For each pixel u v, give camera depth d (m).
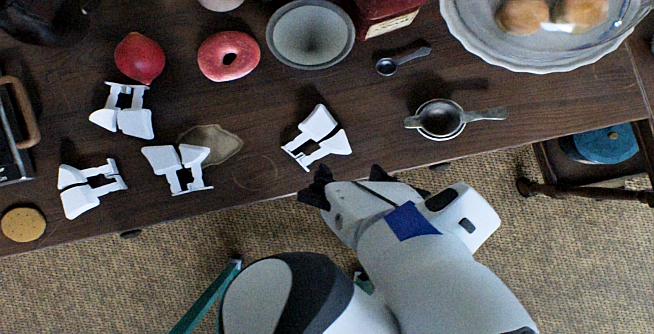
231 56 0.811
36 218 0.805
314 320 0.330
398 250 0.428
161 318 1.692
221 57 0.795
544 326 1.678
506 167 1.682
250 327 0.337
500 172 1.682
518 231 1.680
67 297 1.695
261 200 0.810
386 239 0.446
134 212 0.811
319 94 0.809
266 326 0.332
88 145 0.812
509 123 0.805
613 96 0.804
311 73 0.809
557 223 1.679
